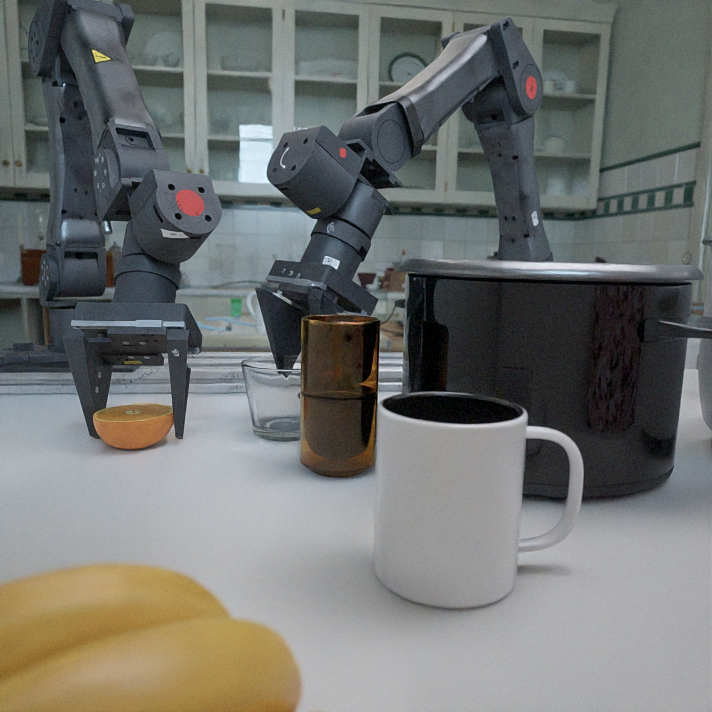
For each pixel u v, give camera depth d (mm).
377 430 337
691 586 346
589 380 439
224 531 400
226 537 391
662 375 458
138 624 166
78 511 425
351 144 600
